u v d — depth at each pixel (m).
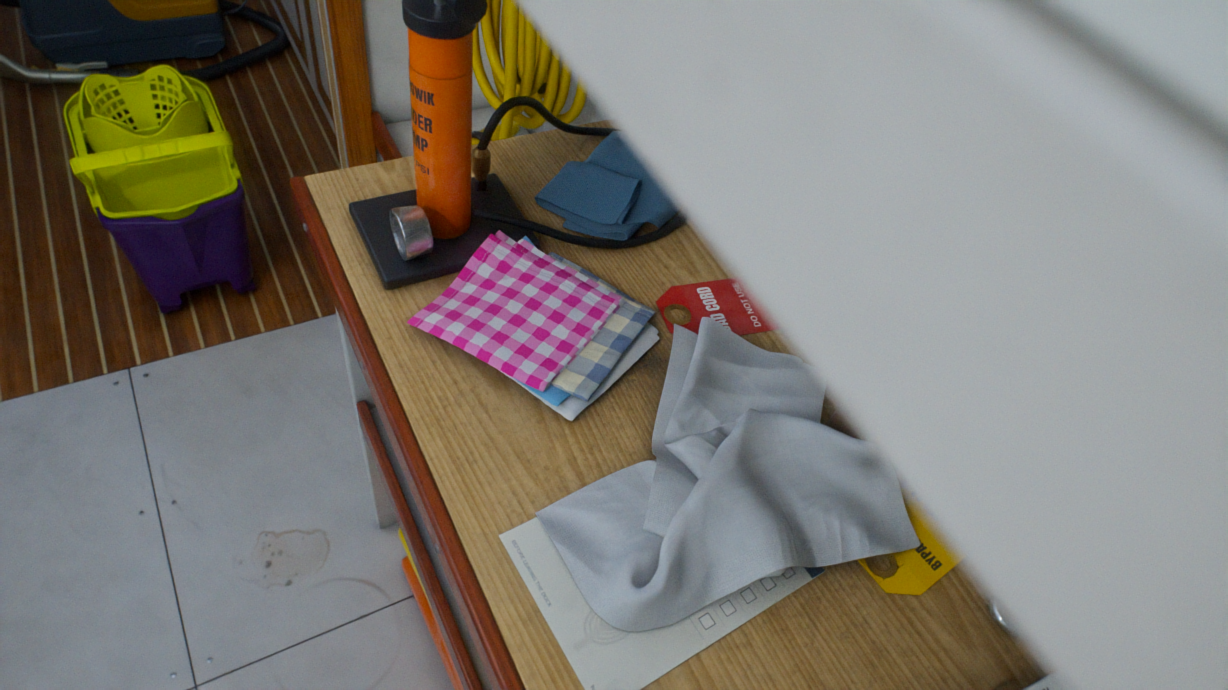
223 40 2.039
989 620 0.575
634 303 0.703
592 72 0.119
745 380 0.671
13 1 1.935
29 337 1.448
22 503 1.254
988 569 0.077
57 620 1.154
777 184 0.088
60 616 1.158
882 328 0.080
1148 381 0.057
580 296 0.690
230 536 1.276
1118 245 0.056
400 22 1.197
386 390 0.616
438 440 0.596
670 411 0.633
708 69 0.093
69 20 1.840
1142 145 0.053
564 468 0.599
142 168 1.363
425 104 0.602
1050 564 0.070
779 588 0.563
